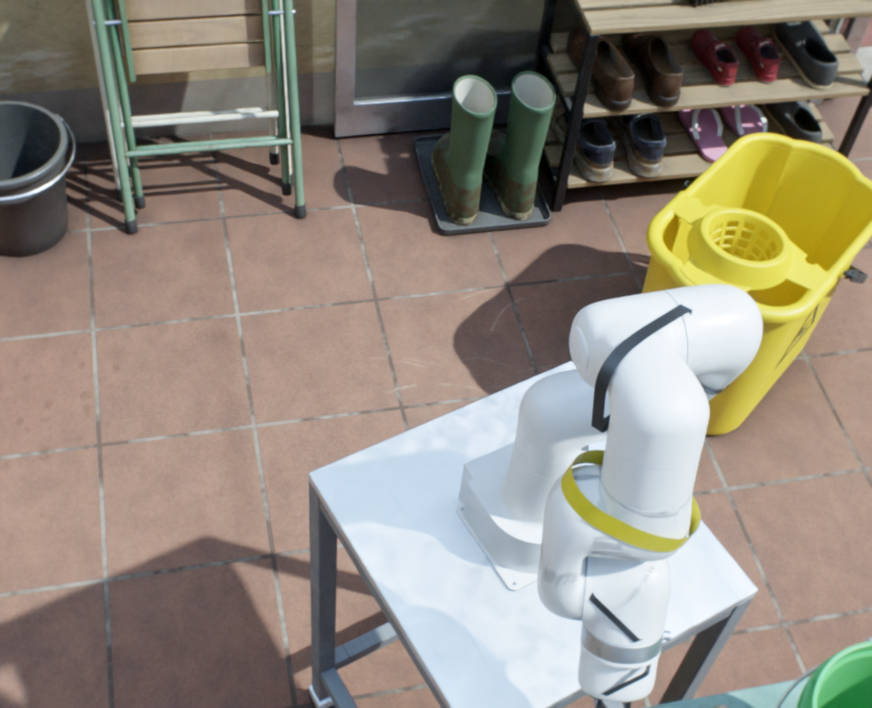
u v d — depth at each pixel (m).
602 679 1.138
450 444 1.490
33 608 2.098
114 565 2.162
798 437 2.466
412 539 1.400
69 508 2.229
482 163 2.653
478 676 1.299
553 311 2.633
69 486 2.259
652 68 2.618
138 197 2.671
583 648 1.138
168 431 2.355
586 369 1.026
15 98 2.718
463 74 2.936
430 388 2.472
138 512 2.235
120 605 2.114
